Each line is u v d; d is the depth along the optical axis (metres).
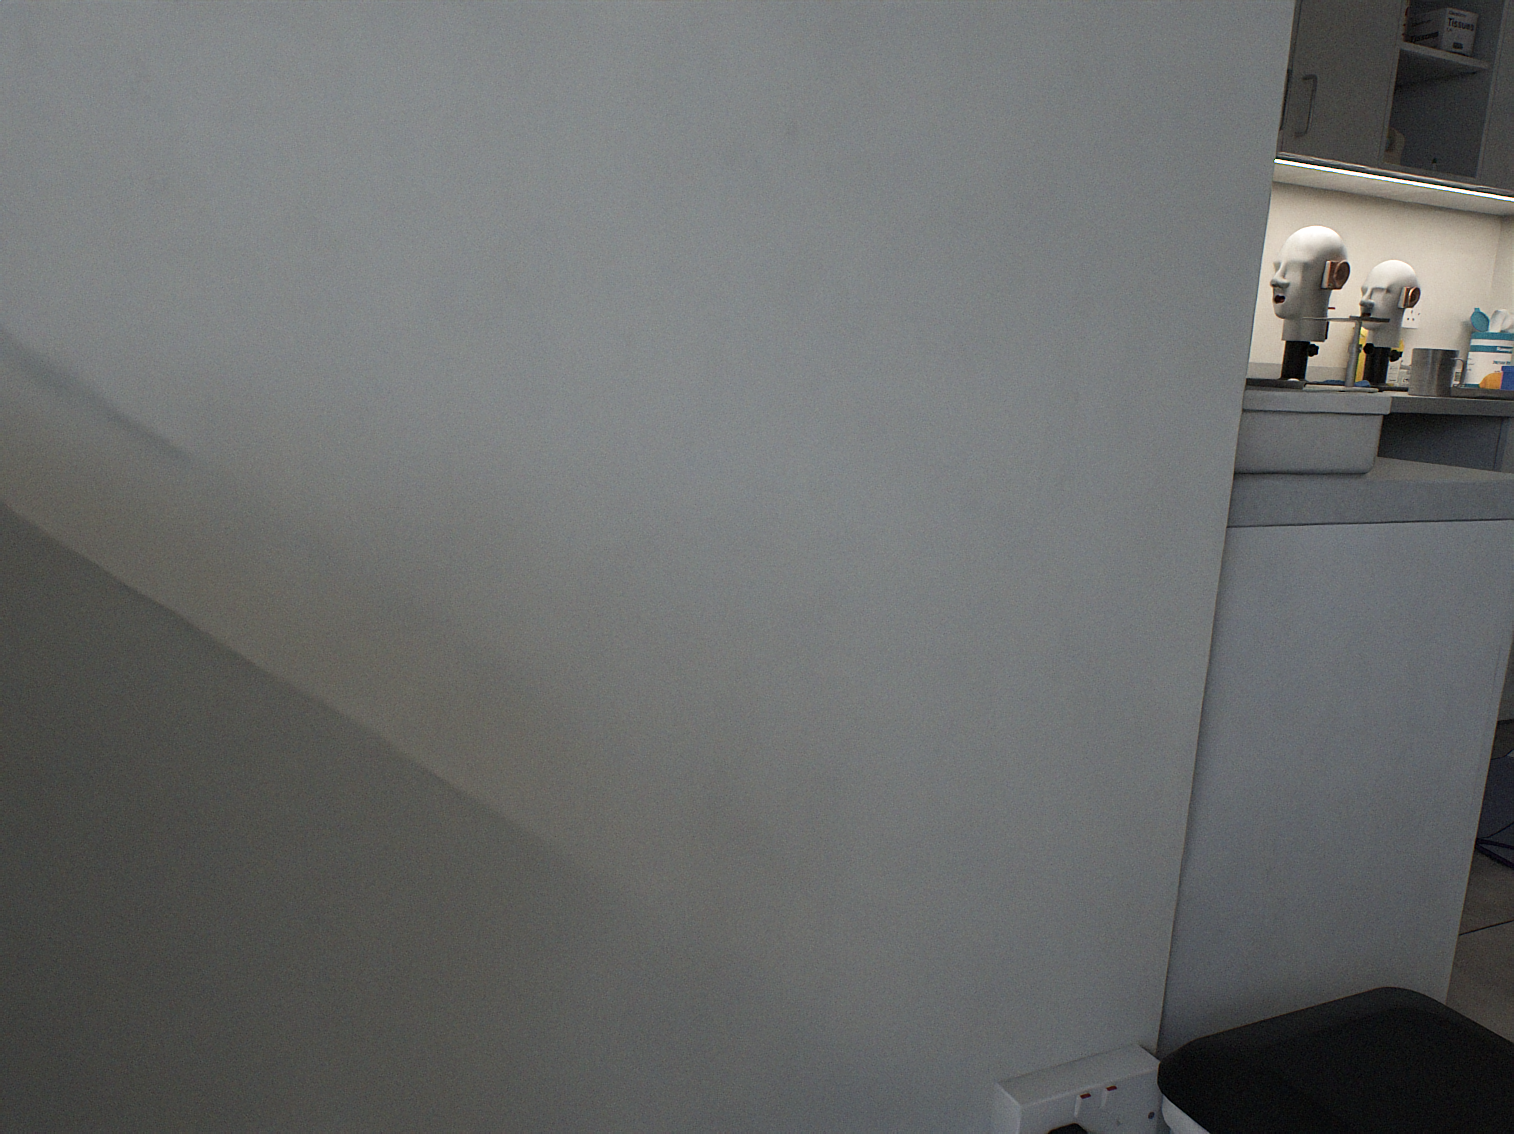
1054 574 0.837
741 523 0.722
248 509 0.599
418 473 0.632
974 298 0.763
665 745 0.729
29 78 0.526
